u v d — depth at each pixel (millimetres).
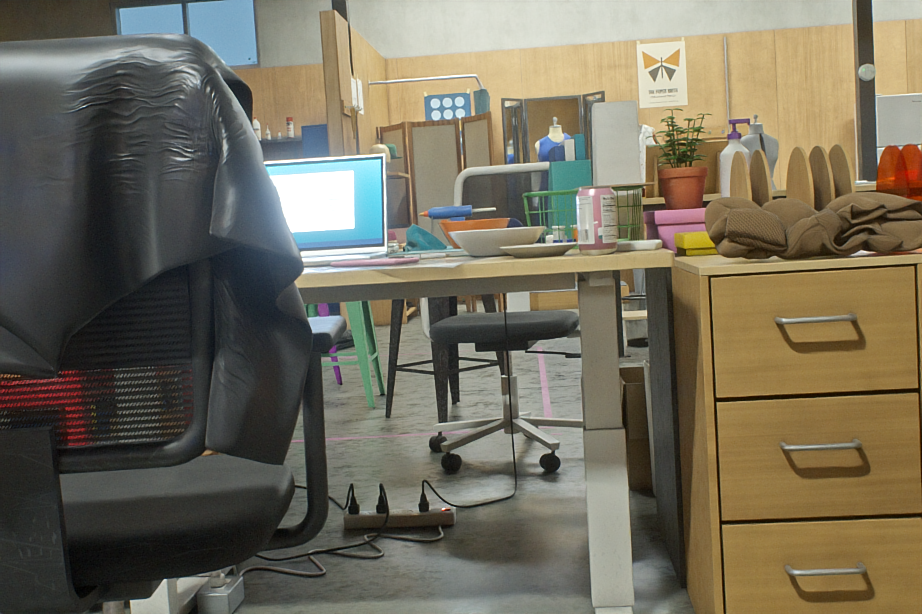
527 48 10761
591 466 2113
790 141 10634
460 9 10794
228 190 1035
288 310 1166
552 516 2947
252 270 1177
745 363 1852
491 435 4101
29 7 11129
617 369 2099
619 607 2128
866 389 1840
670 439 2374
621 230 2429
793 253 1837
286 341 1210
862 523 1858
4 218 1076
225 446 1120
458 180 4008
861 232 1842
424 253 2248
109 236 1113
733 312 1847
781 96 10607
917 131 9792
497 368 5922
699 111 10679
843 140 10594
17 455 1167
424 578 2499
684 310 2078
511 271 1831
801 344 1843
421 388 5375
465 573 2516
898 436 1842
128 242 1125
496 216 3985
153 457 1185
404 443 4052
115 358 1177
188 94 1060
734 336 1850
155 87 1078
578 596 2319
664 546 2625
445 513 2918
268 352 1184
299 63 10959
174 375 1183
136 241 1124
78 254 1086
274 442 1171
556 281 2083
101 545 1254
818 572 1834
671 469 2389
